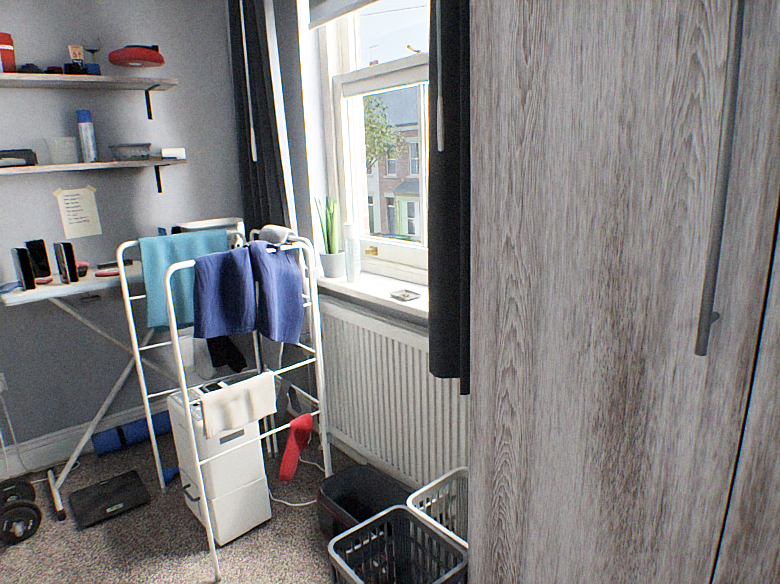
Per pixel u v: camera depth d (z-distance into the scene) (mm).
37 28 1917
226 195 2568
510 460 798
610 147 575
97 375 2310
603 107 572
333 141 2058
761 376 498
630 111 549
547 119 630
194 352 1985
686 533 591
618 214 584
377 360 1786
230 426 1495
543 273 682
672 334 562
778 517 507
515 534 821
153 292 1830
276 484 2063
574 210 628
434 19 1133
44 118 1995
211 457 1492
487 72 685
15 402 2102
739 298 501
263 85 1844
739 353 511
